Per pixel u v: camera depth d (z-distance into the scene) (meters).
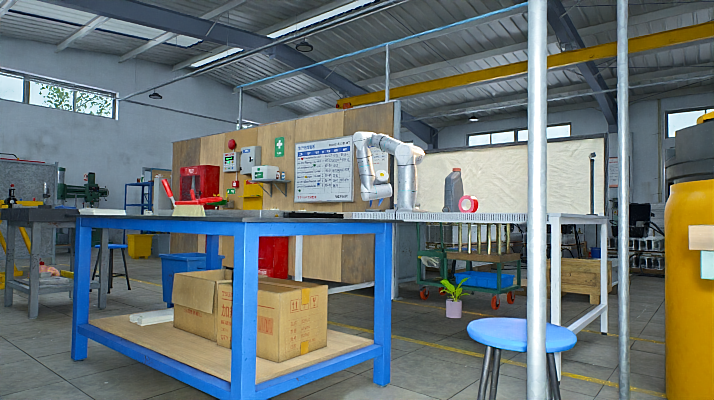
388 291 2.132
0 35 10.009
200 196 6.224
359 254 4.692
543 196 0.817
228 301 1.964
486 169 3.785
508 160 3.672
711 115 1.753
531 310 0.816
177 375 1.734
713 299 1.725
